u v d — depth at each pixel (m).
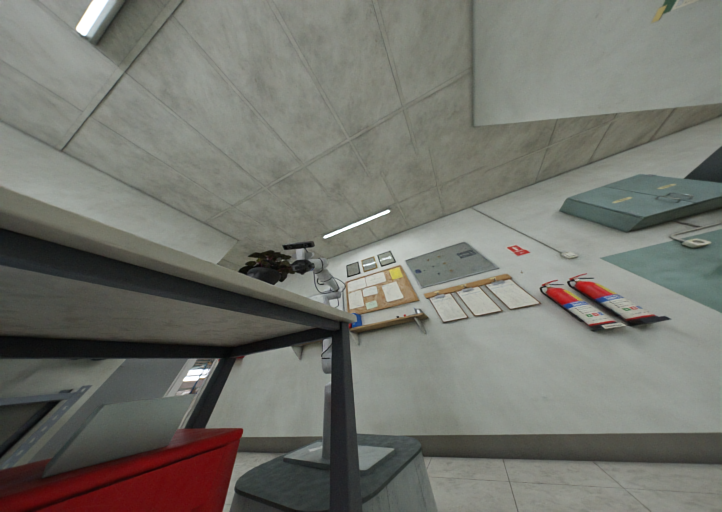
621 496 0.579
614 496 0.583
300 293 2.741
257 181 1.834
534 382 1.014
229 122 1.408
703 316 0.926
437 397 1.149
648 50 0.642
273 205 2.105
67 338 0.372
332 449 0.296
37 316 0.274
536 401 0.960
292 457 0.505
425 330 1.497
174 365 2.593
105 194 1.539
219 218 2.180
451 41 1.176
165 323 0.360
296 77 1.239
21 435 0.808
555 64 0.885
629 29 0.652
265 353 2.119
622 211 1.325
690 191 1.222
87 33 0.985
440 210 2.467
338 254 3.097
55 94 1.184
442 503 0.644
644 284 1.115
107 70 1.124
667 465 0.690
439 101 1.438
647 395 0.830
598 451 0.782
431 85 1.350
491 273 1.614
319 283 2.689
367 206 2.270
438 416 1.082
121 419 0.247
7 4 0.910
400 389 1.268
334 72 1.238
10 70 1.084
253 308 0.289
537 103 1.053
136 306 0.281
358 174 1.892
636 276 1.160
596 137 1.829
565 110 0.954
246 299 0.287
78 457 0.212
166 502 0.219
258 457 1.271
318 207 2.200
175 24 1.009
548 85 0.958
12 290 0.211
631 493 0.586
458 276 1.736
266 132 1.490
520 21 0.911
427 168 1.918
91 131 1.364
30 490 0.170
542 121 1.646
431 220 2.619
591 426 0.834
